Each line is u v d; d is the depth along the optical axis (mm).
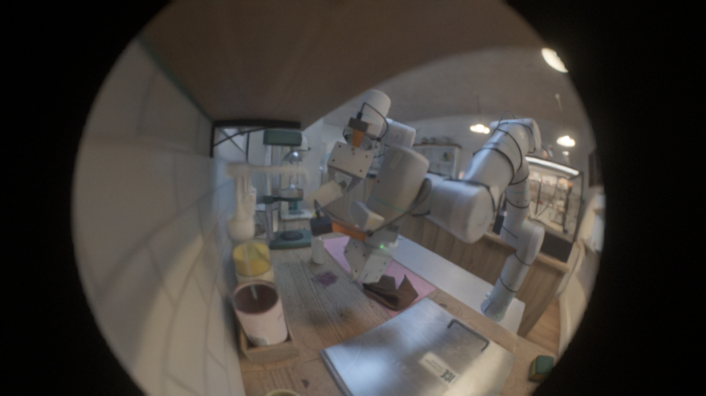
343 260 631
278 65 103
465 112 2299
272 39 66
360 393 151
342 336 297
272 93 163
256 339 200
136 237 52
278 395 132
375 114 419
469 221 200
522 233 332
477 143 2421
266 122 279
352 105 3312
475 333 201
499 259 851
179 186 132
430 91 2010
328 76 130
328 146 8975
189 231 157
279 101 192
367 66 107
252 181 1133
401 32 56
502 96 1171
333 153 437
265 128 281
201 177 209
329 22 55
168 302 74
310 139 1256
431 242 1516
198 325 113
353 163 434
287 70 114
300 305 385
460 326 264
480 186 209
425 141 3391
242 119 255
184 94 95
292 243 690
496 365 108
